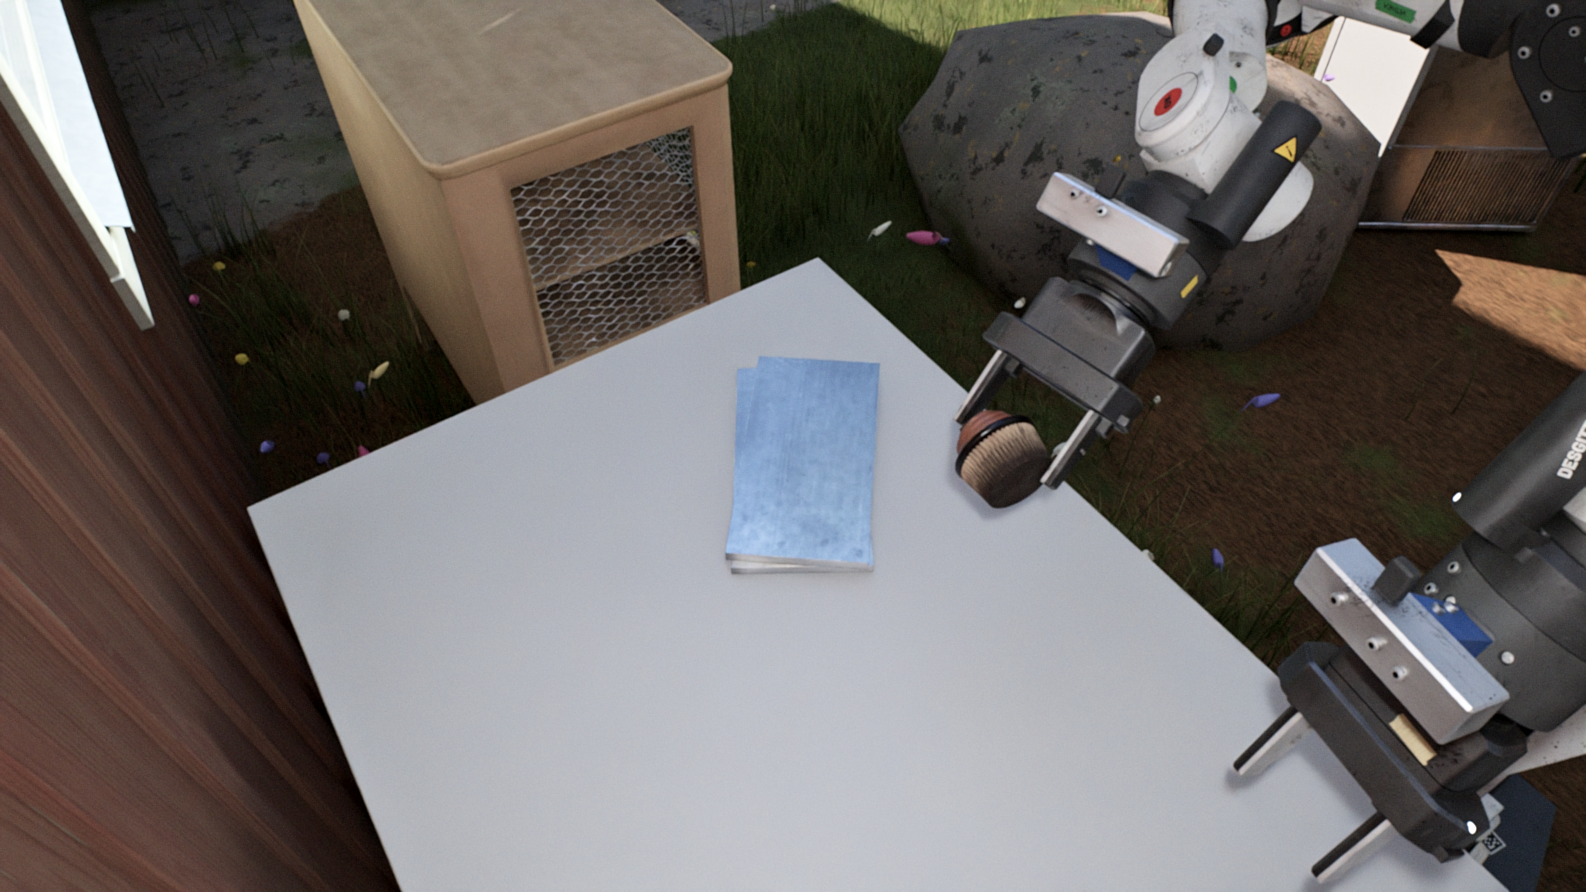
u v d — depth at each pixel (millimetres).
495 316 1410
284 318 2399
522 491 1045
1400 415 2156
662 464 1066
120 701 663
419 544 1002
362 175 1939
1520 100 2278
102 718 628
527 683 901
